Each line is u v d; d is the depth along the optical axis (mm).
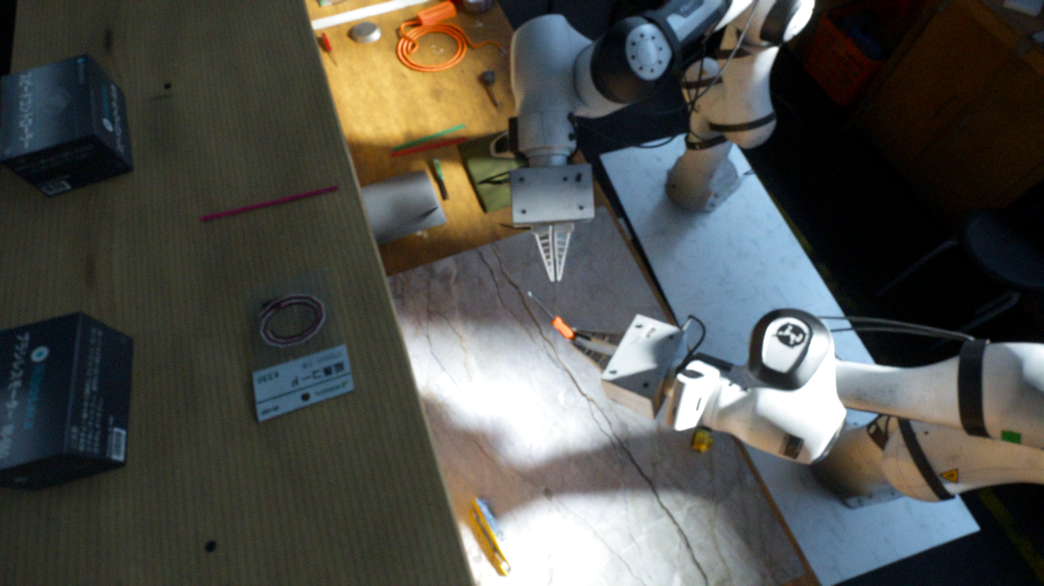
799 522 1125
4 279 441
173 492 363
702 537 964
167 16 594
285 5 600
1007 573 1593
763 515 980
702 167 1359
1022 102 1700
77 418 339
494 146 774
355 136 1420
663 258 1426
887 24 2289
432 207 1249
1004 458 747
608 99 699
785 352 622
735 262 1417
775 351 626
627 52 642
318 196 476
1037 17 1604
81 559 344
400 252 1252
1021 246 1600
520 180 720
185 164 495
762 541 960
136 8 601
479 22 1627
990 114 1801
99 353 373
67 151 451
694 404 630
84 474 361
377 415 385
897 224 2168
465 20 1632
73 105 463
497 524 968
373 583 336
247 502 359
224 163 495
